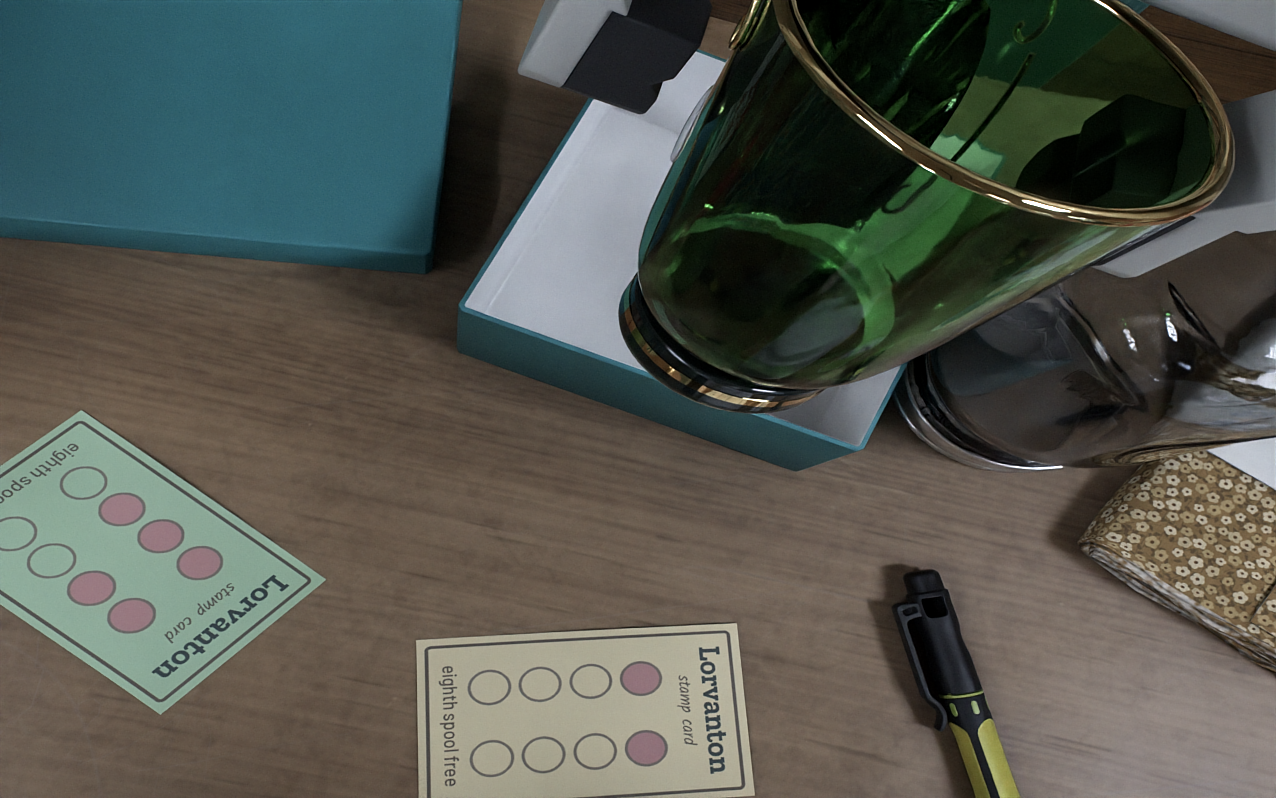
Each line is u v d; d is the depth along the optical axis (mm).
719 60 343
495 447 366
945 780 360
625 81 131
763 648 362
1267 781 372
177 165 352
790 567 369
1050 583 379
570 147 343
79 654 337
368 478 359
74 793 330
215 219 349
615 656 355
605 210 385
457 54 396
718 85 123
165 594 343
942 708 356
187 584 345
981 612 373
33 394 353
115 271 364
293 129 359
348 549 353
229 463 355
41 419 351
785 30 107
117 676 337
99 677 337
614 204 386
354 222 355
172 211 348
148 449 353
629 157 391
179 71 359
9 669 335
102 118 352
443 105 367
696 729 352
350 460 360
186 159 353
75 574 341
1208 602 368
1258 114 140
